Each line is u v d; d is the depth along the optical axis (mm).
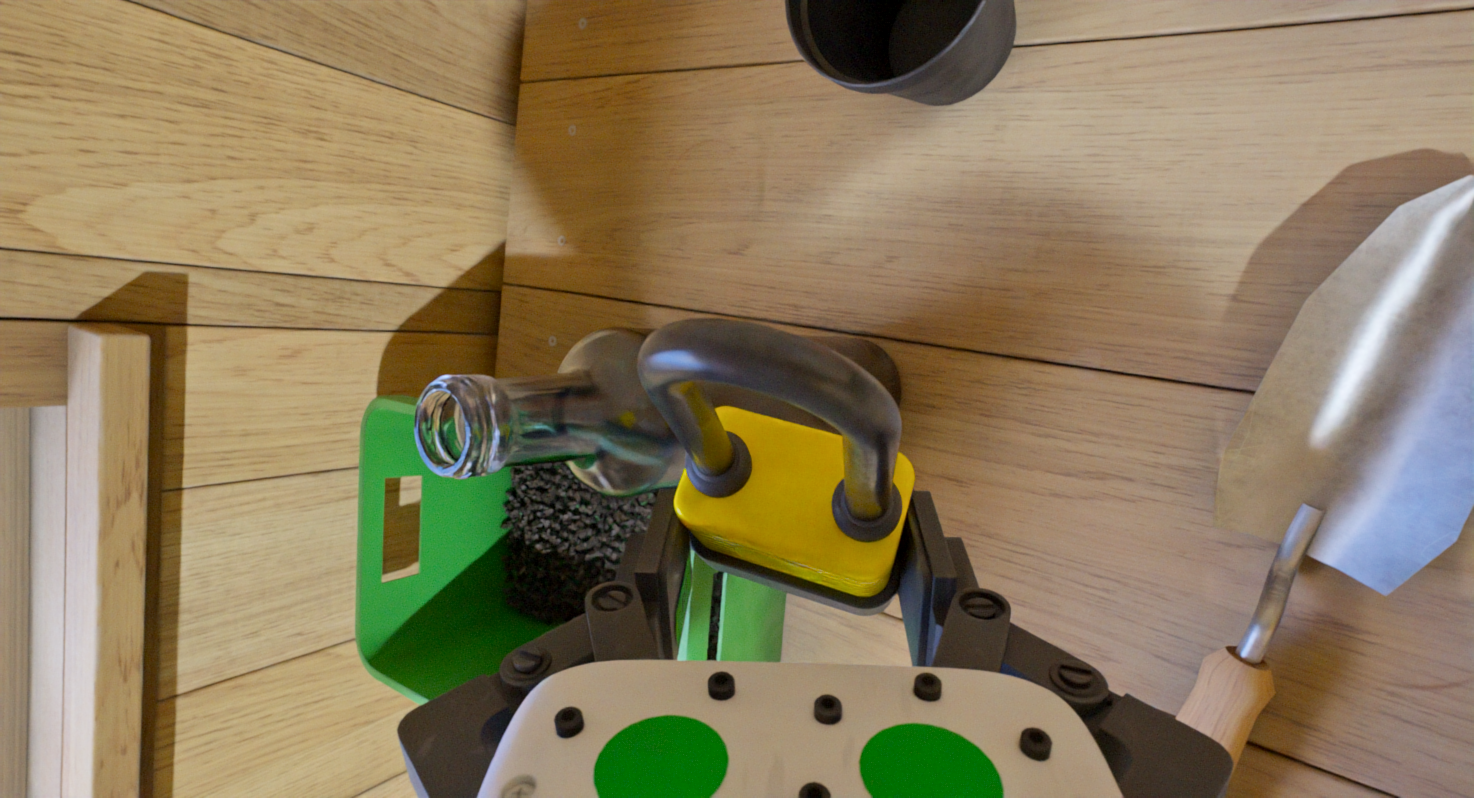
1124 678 368
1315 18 317
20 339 387
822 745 117
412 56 533
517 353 601
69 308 403
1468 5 293
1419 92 300
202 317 454
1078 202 370
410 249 559
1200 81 339
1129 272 359
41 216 387
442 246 580
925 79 329
